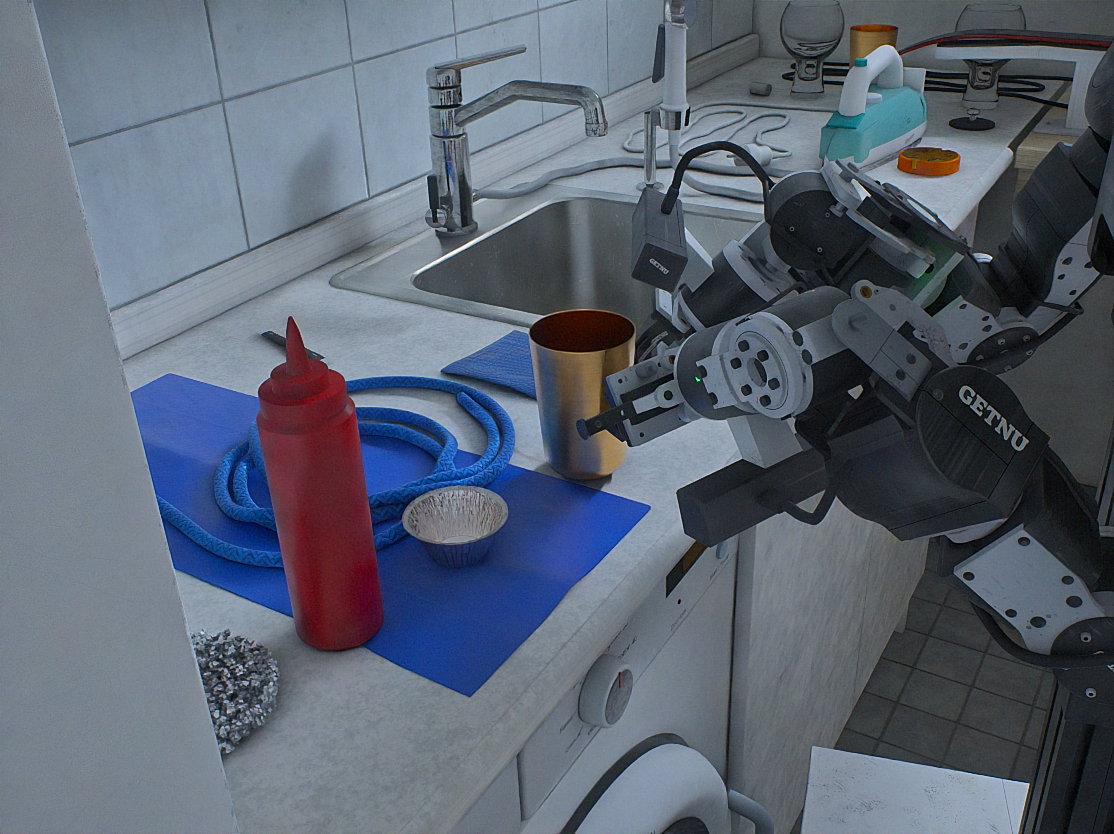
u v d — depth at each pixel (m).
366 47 1.281
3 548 0.317
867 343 0.536
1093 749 0.772
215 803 0.420
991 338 0.840
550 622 0.695
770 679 1.205
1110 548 0.597
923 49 2.079
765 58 2.229
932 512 0.574
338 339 1.089
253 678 0.633
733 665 1.130
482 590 0.725
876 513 0.601
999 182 2.110
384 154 1.349
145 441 0.911
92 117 0.996
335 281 1.218
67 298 0.317
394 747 0.606
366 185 1.333
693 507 0.621
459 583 0.732
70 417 0.326
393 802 0.572
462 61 1.262
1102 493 0.734
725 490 0.620
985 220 2.154
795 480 0.641
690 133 1.734
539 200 1.452
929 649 2.000
